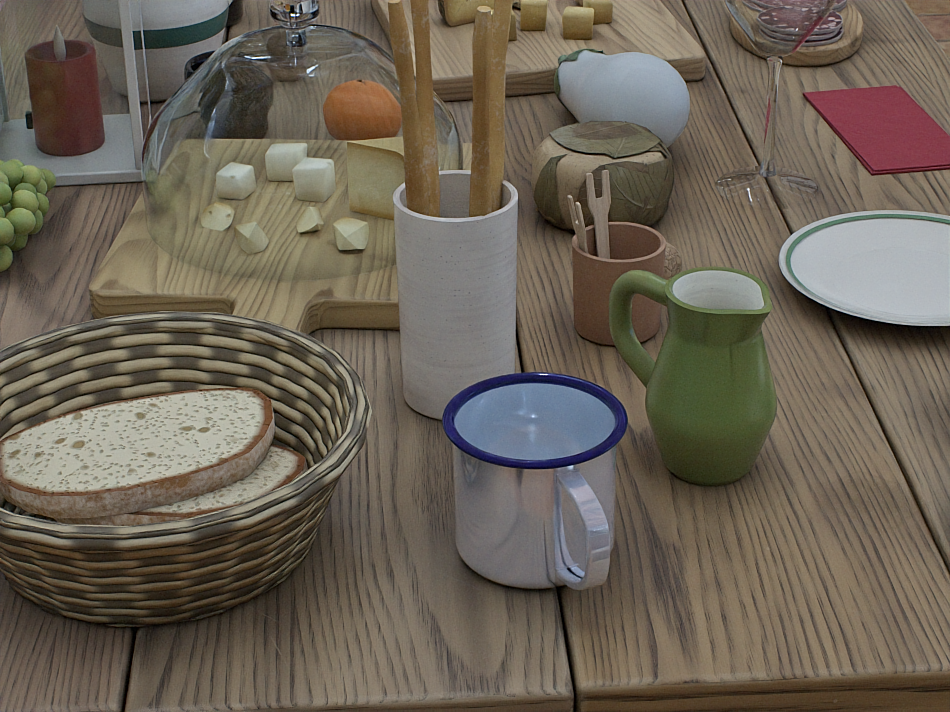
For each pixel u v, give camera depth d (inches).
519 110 59.82
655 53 61.60
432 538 39.53
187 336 41.78
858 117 58.74
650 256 45.54
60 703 35.05
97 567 35.32
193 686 35.43
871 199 53.83
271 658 36.13
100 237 52.14
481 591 37.92
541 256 50.88
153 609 36.42
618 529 39.75
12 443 38.98
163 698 35.14
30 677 35.71
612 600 37.62
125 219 53.12
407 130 40.40
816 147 57.07
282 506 35.48
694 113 59.48
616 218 51.28
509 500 36.80
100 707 34.98
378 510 40.45
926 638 36.48
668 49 61.90
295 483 35.80
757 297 40.15
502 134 42.39
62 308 48.55
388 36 64.93
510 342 43.33
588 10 62.82
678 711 35.74
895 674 35.68
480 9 38.54
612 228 47.19
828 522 39.91
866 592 37.78
